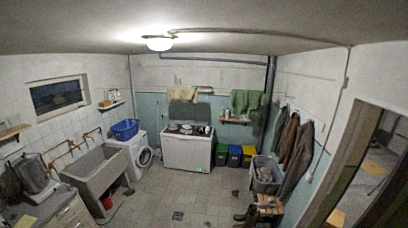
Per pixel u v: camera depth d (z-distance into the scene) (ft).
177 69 9.619
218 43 4.995
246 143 10.718
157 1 1.534
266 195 6.175
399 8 0.745
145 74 10.095
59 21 1.631
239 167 10.374
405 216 3.250
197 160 9.349
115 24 2.300
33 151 4.020
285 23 2.098
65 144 5.442
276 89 8.114
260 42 4.162
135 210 6.716
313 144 4.099
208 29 3.013
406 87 1.380
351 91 2.633
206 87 9.220
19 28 1.424
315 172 3.785
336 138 3.079
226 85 9.482
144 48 6.291
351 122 2.731
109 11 1.666
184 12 1.964
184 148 9.179
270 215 6.027
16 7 0.904
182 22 2.491
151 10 1.819
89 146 6.855
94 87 6.927
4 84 2.931
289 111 6.179
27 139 3.802
